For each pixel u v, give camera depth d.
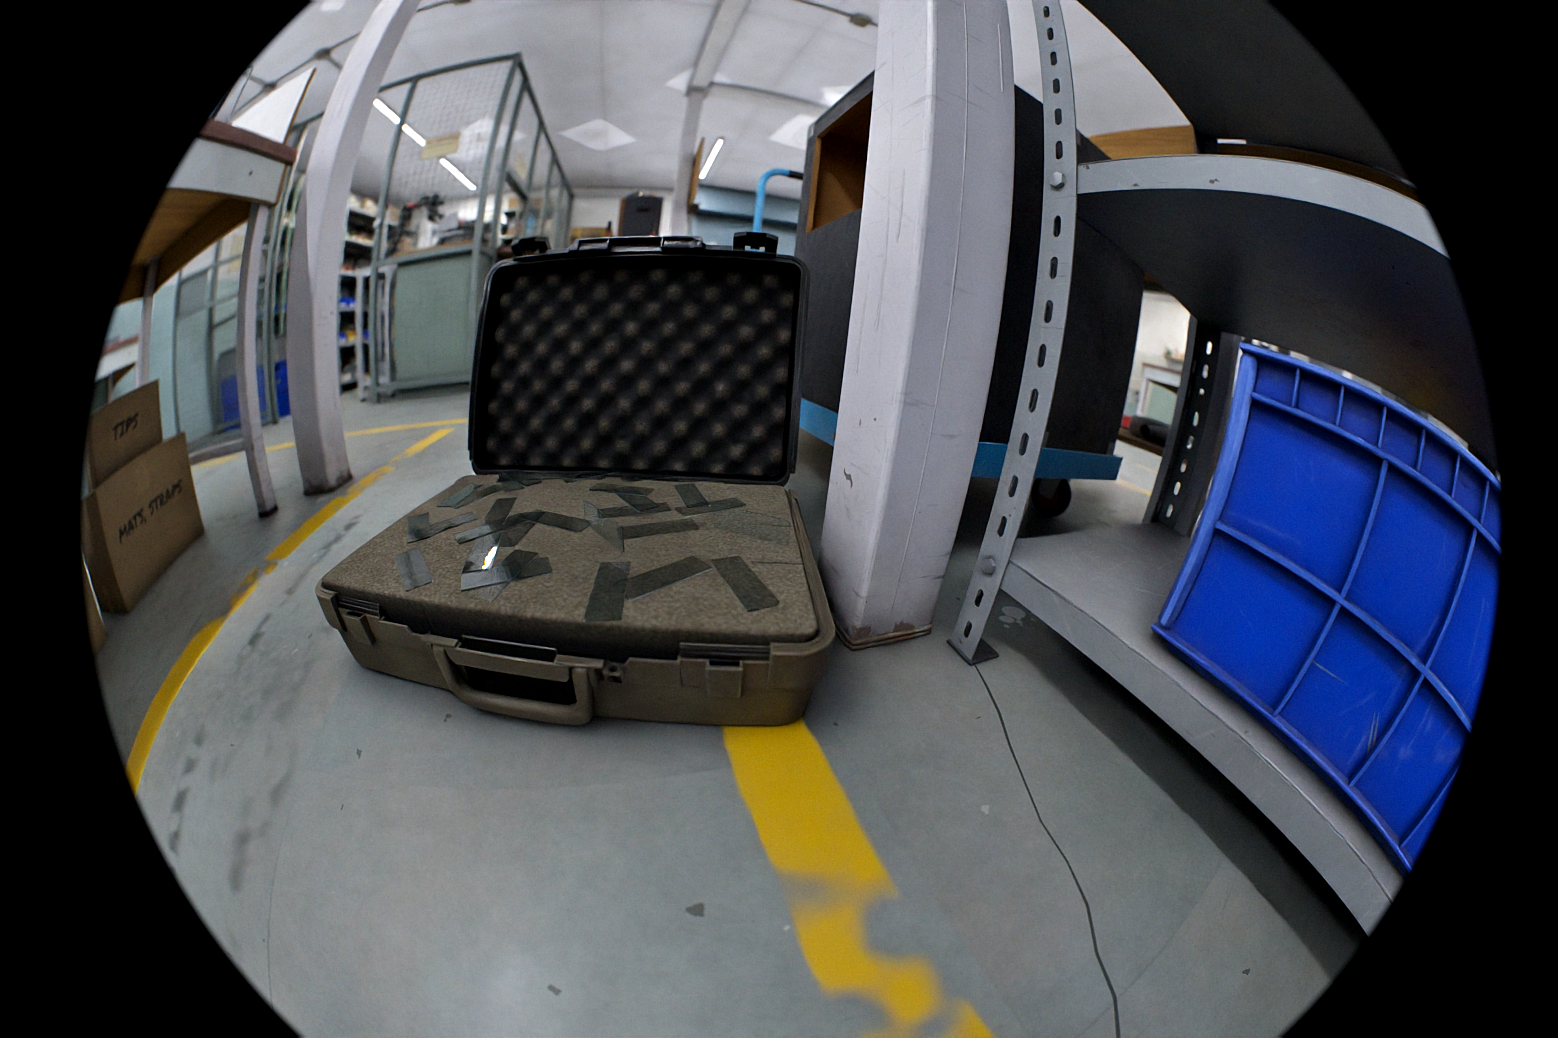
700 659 0.268
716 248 0.477
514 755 0.241
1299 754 0.109
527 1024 0.079
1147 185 0.165
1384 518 0.070
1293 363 0.119
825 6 1.095
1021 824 0.228
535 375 0.520
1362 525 0.087
